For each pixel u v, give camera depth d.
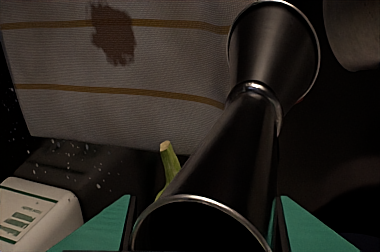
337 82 0.437
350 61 0.362
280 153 0.492
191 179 0.157
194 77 0.500
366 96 0.429
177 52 0.501
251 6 0.241
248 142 0.177
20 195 0.679
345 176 0.467
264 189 0.164
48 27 0.576
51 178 0.687
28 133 0.675
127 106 0.560
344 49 0.357
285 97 0.218
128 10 0.511
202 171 0.160
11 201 0.672
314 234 0.159
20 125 0.678
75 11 0.547
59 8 0.556
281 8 0.236
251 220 0.148
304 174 0.487
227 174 0.158
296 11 0.236
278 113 0.210
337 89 0.439
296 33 0.231
